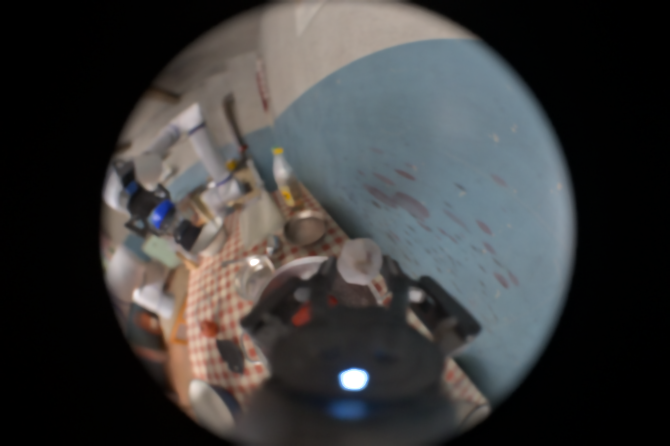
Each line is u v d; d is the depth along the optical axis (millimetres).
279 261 381
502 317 60
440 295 56
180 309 297
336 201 486
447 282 172
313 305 60
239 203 945
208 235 452
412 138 130
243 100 763
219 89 547
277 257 365
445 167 112
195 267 338
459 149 84
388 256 120
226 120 884
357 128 204
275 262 379
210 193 590
